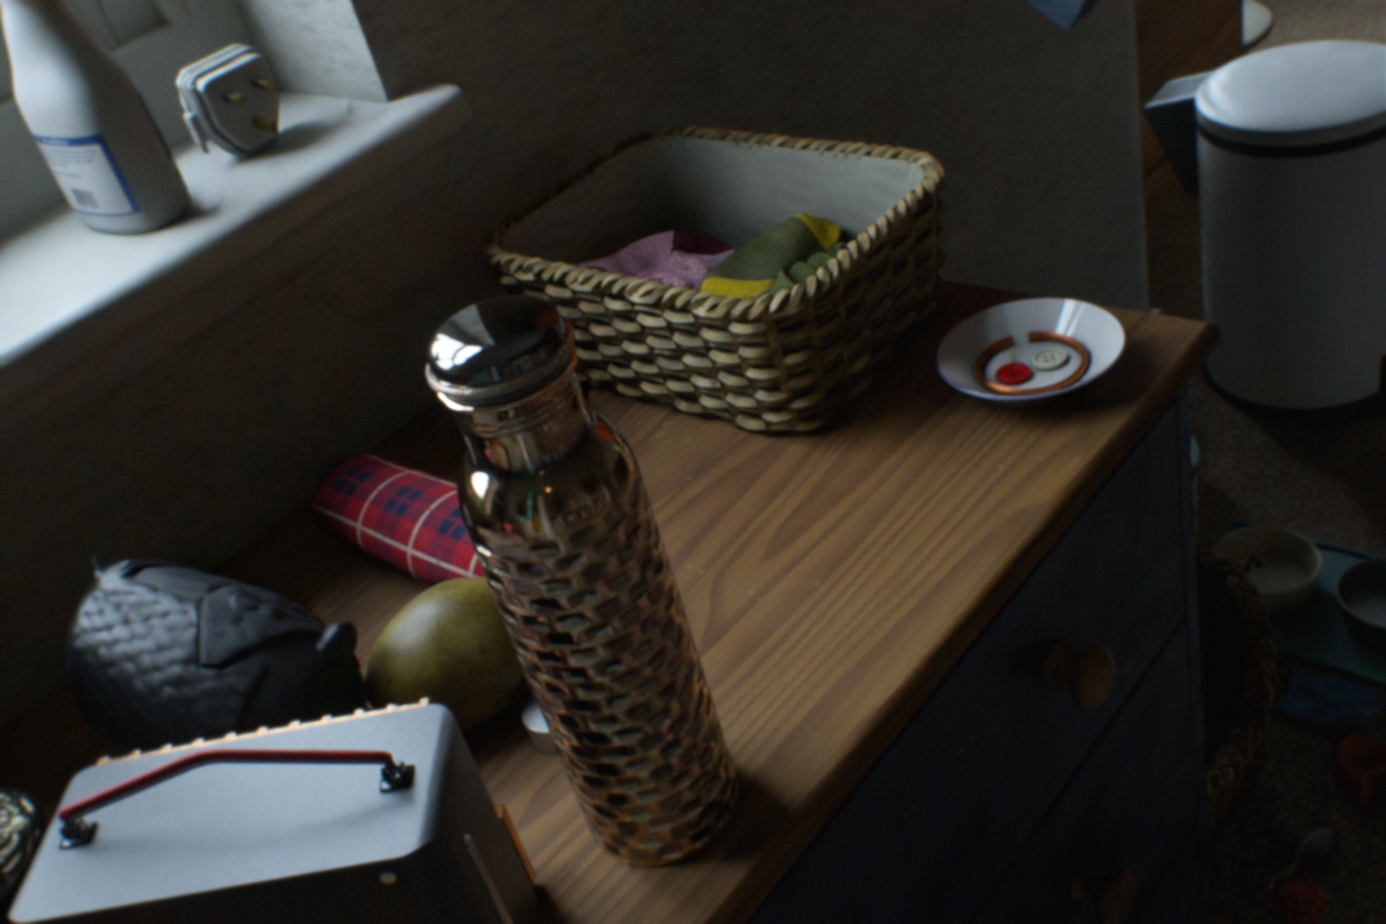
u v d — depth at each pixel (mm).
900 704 682
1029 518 762
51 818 751
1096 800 941
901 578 747
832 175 956
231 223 847
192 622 673
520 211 979
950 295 964
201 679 661
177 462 895
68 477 844
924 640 707
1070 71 1638
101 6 945
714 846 634
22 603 841
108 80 815
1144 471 875
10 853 626
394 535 815
